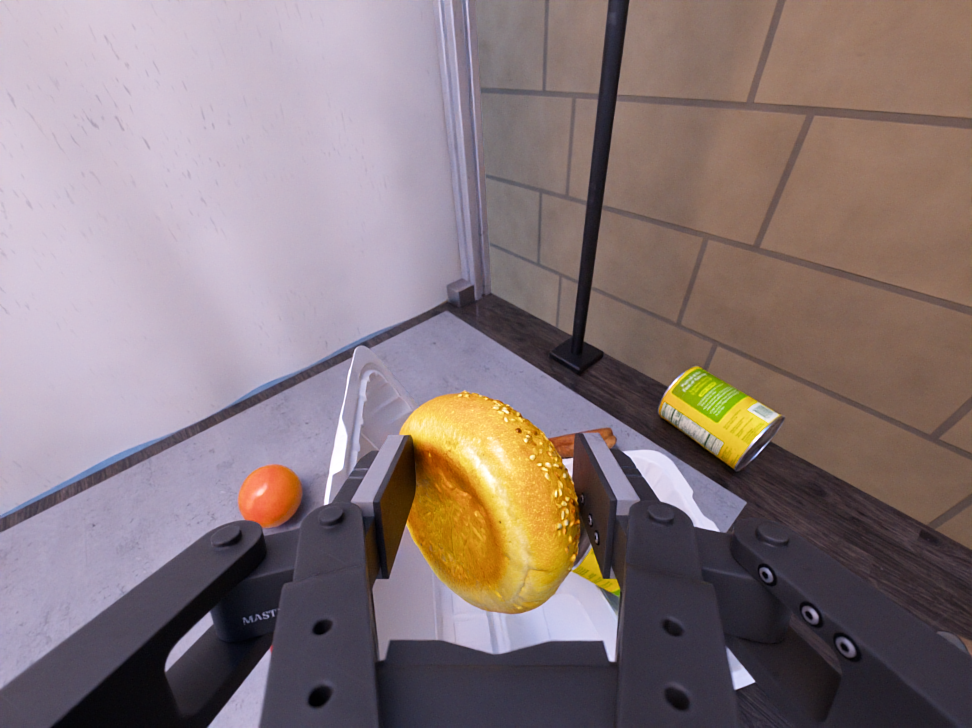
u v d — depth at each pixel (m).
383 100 0.507
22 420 0.427
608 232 0.858
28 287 0.378
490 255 1.240
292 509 0.398
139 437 0.514
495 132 0.980
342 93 0.477
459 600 0.305
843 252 0.558
